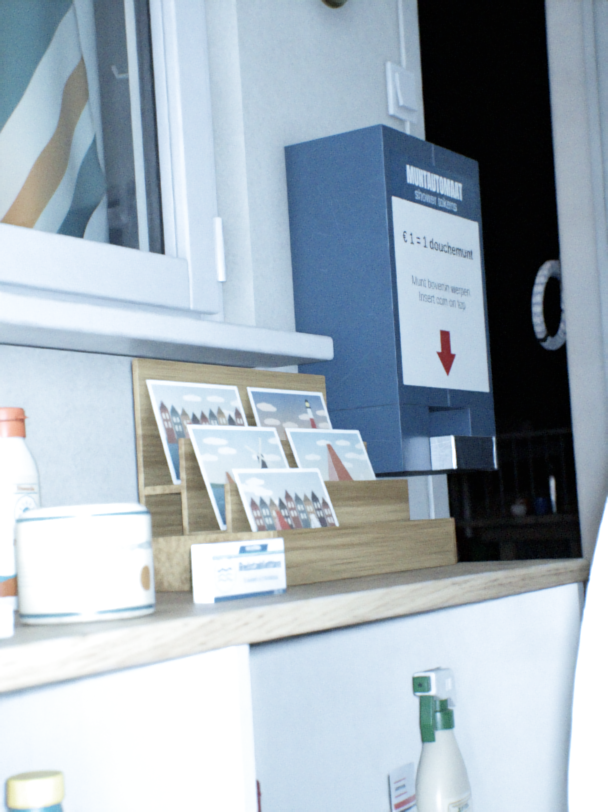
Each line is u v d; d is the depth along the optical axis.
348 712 1.664
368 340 1.843
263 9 1.912
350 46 2.100
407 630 1.624
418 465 1.846
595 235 3.048
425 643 1.611
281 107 1.928
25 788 0.996
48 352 1.504
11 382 1.455
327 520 1.415
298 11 1.986
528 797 1.541
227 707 1.033
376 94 2.154
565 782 1.519
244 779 1.028
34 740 1.133
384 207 1.835
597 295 3.042
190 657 1.052
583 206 3.064
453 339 1.960
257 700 1.734
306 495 1.403
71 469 1.518
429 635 1.609
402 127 2.215
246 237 1.841
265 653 1.729
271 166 1.895
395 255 1.843
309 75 1.996
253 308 1.833
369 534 1.411
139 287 1.677
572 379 3.067
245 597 1.125
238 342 1.621
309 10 2.011
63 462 1.508
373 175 1.845
